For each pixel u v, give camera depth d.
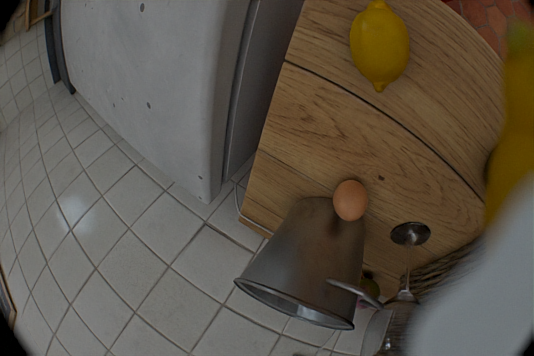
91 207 0.362
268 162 0.283
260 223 0.425
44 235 0.231
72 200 0.341
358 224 0.246
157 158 0.358
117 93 0.281
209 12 0.120
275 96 0.207
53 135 0.414
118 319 0.232
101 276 0.275
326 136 0.211
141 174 0.480
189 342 0.265
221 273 0.391
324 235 0.216
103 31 0.180
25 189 0.243
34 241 0.196
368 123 0.177
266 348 0.299
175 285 0.339
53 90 0.552
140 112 0.277
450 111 0.121
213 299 0.347
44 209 0.269
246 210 0.415
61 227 0.280
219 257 0.414
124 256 0.332
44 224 0.247
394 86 0.140
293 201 0.316
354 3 0.107
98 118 0.549
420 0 0.075
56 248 0.240
